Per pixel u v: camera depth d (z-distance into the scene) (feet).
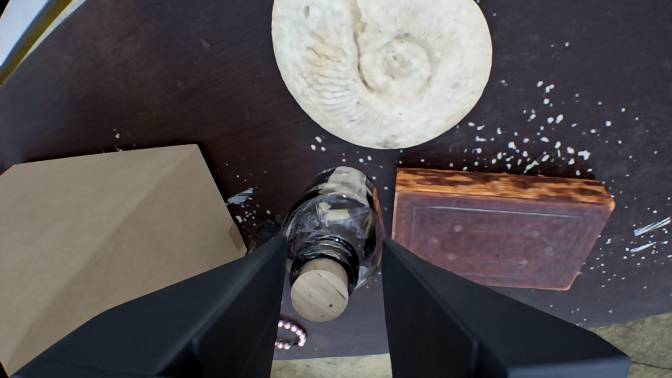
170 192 0.843
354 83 0.669
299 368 11.913
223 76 0.853
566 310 1.214
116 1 0.763
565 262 0.917
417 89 0.706
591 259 1.050
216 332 0.174
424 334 0.229
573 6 0.651
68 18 0.798
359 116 0.717
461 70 0.657
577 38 0.686
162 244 0.808
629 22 0.645
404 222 0.910
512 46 0.720
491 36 0.715
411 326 0.259
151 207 0.778
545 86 0.759
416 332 0.246
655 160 0.818
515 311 0.192
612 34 0.667
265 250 0.305
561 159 0.861
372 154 0.931
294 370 12.074
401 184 0.860
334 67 0.640
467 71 0.662
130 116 0.961
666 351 8.918
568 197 0.809
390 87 0.705
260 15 0.753
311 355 1.655
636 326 8.303
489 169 0.909
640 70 0.698
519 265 0.948
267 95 0.869
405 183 0.862
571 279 0.956
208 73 0.853
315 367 11.684
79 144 1.053
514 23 0.691
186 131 0.967
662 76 0.695
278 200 1.077
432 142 0.885
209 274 0.235
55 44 0.846
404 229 0.925
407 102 0.707
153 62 0.851
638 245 0.990
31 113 1.003
